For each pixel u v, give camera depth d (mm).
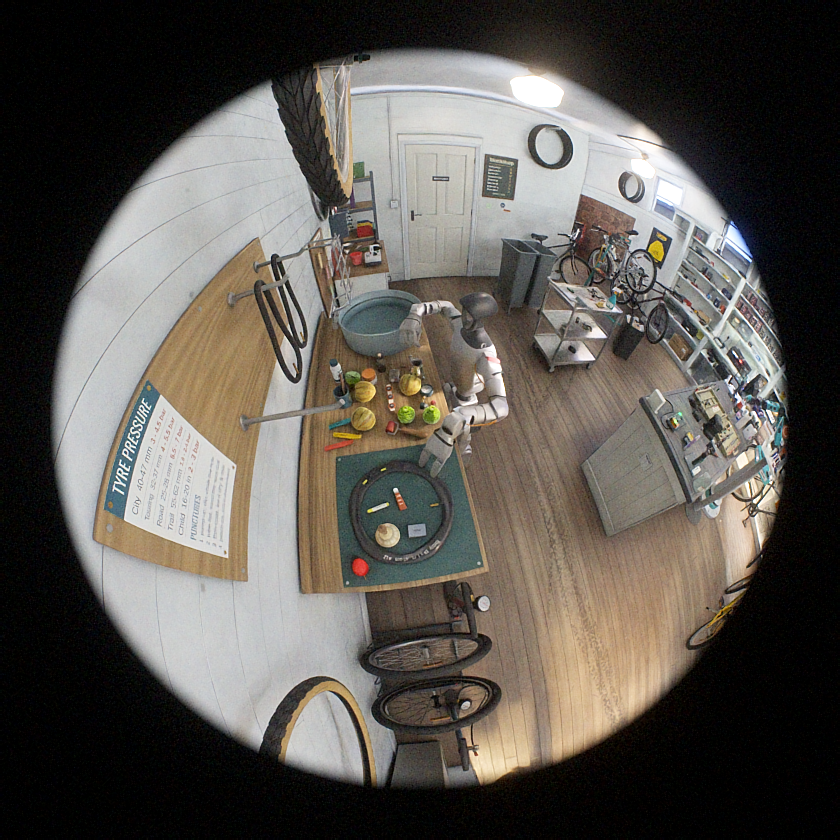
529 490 1769
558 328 2117
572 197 2456
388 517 849
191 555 276
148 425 242
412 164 2120
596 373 2445
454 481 919
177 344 317
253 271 601
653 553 1344
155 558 195
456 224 2901
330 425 1052
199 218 315
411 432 1015
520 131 1674
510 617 1272
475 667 1087
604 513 1550
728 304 1516
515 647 1144
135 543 167
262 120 371
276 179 668
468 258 3365
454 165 2169
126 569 138
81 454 110
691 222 1452
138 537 176
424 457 876
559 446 1963
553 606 1277
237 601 362
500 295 3005
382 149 1893
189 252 319
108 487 144
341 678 646
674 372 2530
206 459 385
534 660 1066
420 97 1299
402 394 1153
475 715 559
